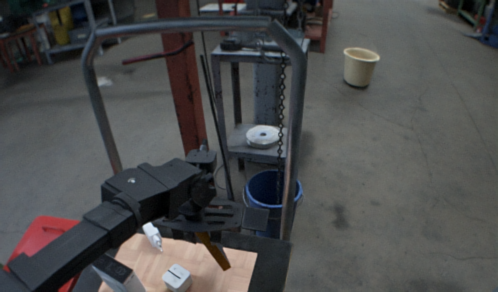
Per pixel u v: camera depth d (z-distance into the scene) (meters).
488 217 1.548
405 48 3.061
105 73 2.566
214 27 0.437
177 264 0.679
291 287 1.291
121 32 0.451
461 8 4.987
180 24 0.437
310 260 1.365
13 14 5.106
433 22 4.229
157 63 2.613
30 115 2.199
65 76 2.645
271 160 1.314
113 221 0.290
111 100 2.207
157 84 2.327
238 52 0.940
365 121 2.007
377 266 1.353
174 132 1.897
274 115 1.551
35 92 2.494
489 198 1.637
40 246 0.873
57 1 2.317
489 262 1.378
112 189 0.317
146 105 2.121
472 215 1.550
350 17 3.759
